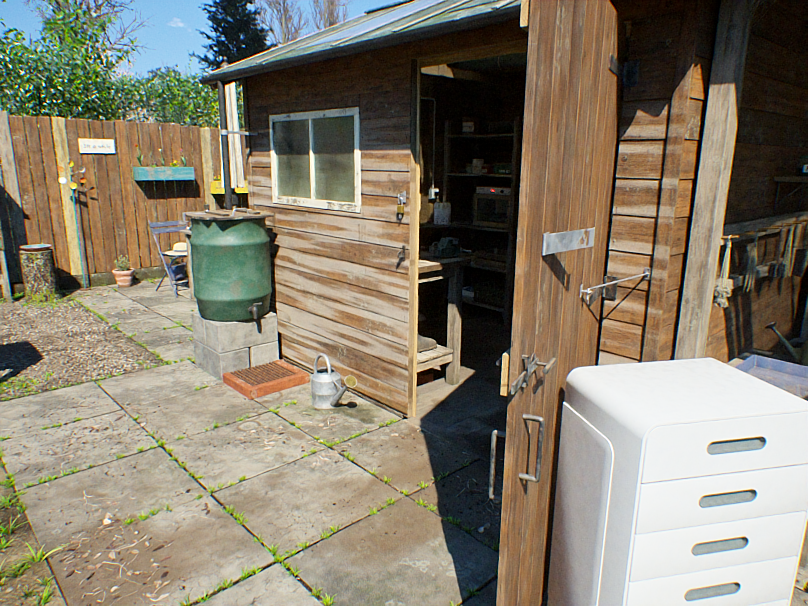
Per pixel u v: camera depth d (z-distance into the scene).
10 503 2.498
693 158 2.098
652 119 2.058
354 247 3.473
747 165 2.477
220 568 2.117
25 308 5.711
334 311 3.734
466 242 6.027
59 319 5.333
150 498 2.549
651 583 1.449
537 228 1.305
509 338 4.892
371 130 3.188
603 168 1.983
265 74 3.898
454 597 1.989
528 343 1.358
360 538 2.294
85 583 2.038
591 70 1.615
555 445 1.816
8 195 5.971
